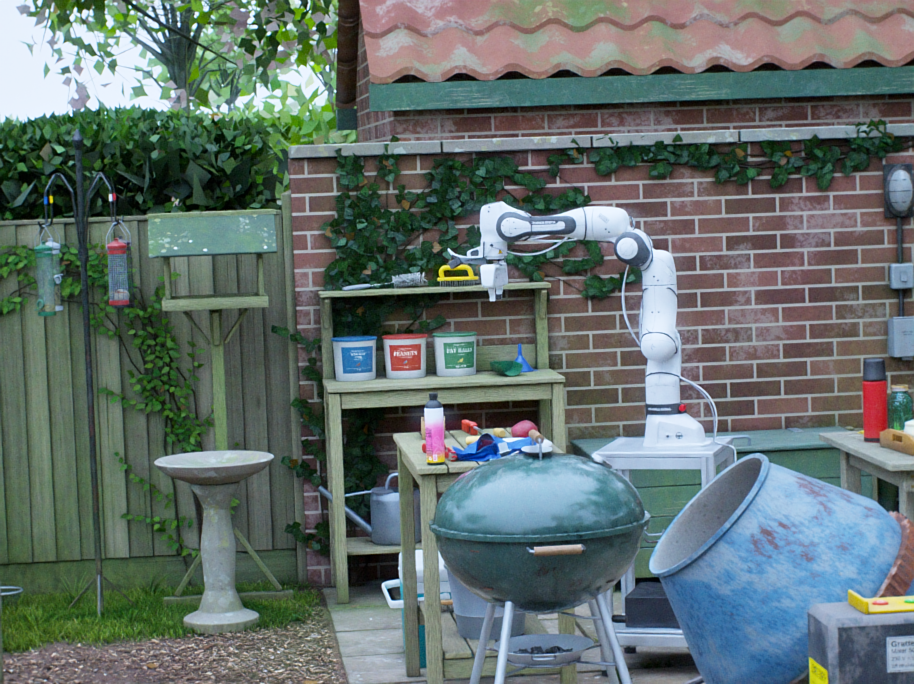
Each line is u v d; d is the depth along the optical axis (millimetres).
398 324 9298
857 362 9518
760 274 9447
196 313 9250
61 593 9277
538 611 6113
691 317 9428
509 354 9334
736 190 9411
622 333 9401
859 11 9941
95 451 8846
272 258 9266
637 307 9400
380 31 9730
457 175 9262
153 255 8645
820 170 9423
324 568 9336
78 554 9261
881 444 7275
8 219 9395
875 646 3619
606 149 9319
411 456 6976
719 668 3967
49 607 9031
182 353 9256
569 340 9380
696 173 9388
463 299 9320
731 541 3908
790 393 9496
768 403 9489
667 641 7438
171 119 9800
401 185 9226
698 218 9402
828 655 3625
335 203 9236
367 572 9357
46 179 9335
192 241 8722
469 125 9633
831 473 9020
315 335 9265
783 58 9674
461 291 9164
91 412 8830
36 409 9208
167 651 8167
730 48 9737
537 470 6052
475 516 5994
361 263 9220
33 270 9165
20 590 9074
